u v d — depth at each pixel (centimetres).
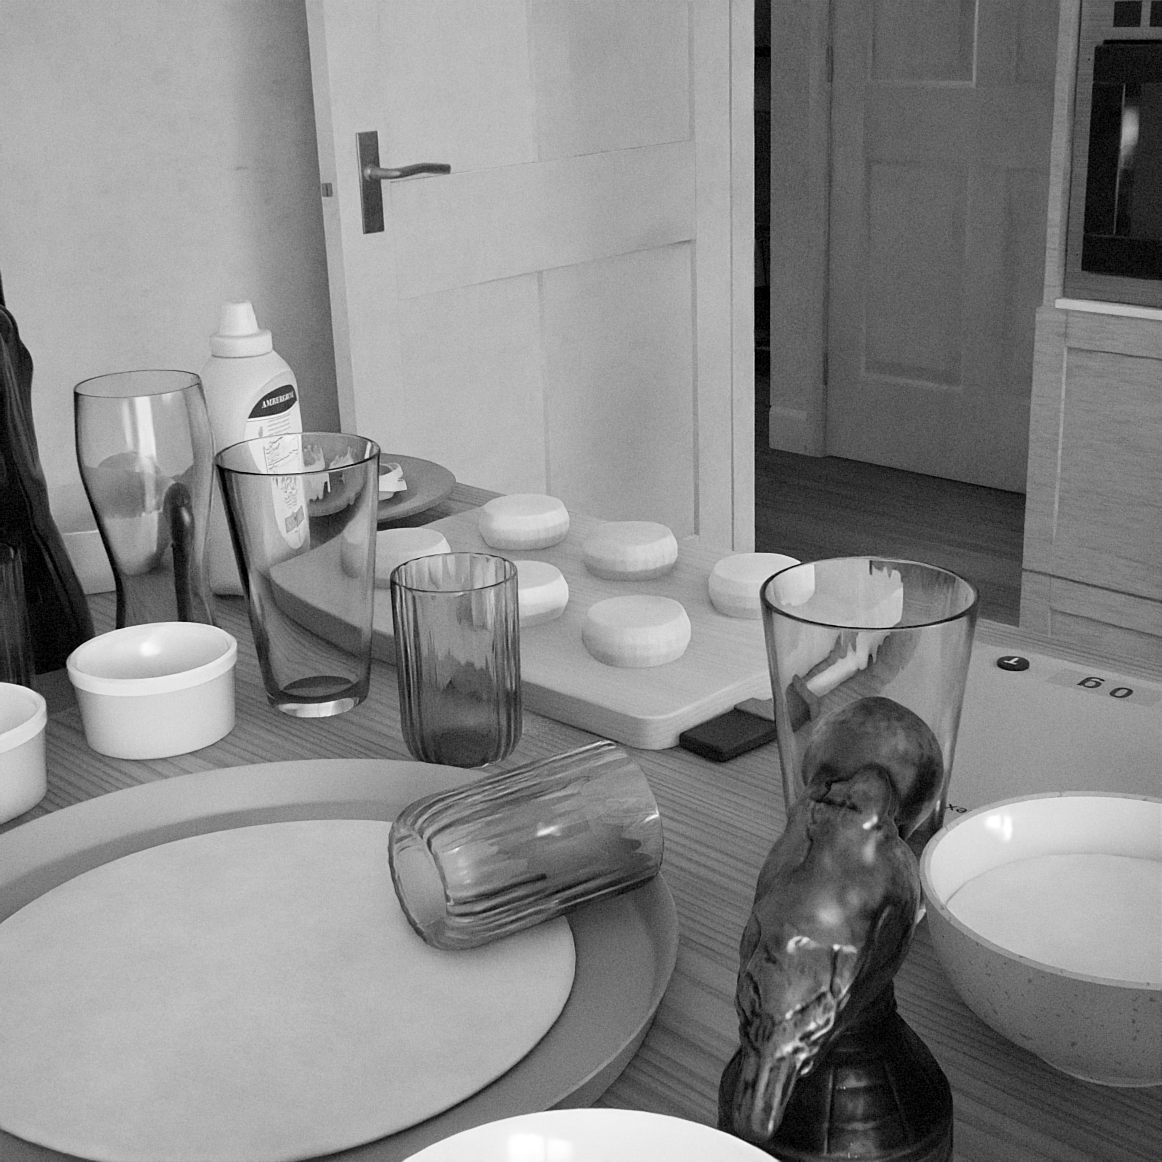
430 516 134.8
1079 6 218.8
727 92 328.2
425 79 273.6
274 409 116.3
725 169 332.3
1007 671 97.6
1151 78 211.8
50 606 105.1
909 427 470.0
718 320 339.9
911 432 470.0
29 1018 68.9
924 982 71.5
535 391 306.6
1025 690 95.0
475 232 286.3
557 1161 53.2
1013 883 70.2
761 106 620.5
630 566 112.3
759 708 95.4
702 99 323.1
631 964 72.9
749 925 54.4
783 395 497.2
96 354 266.8
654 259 323.9
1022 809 71.9
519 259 295.2
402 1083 64.1
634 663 98.7
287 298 289.7
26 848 82.1
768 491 462.0
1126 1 214.2
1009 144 427.8
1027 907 68.2
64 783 91.7
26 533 103.4
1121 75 214.3
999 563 402.0
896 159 451.4
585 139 303.6
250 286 284.0
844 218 467.3
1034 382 232.6
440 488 135.2
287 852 81.2
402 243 274.9
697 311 334.4
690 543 120.1
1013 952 60.8
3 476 100.6
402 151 273.0
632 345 324.0
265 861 80.4
